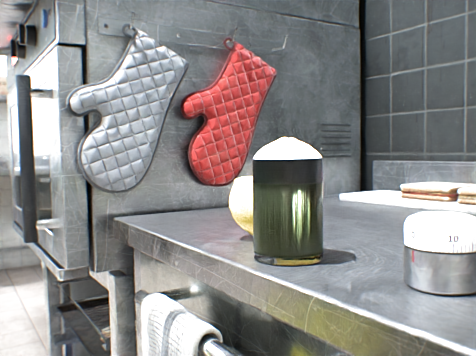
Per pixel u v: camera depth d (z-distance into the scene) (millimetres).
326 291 381
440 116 1050
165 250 637
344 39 1168
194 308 640
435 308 336
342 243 573
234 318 549
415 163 1085
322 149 1142
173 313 553
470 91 986
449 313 325
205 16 955
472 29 975
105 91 817
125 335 898
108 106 822
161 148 917
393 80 1155
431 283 365
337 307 355
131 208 890
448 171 1014
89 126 843
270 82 1011
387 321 316
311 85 1117
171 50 918
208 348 480
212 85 944
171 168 931
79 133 832
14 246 4065
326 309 366
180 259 596
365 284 398
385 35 1169
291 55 1080
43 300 3185
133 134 850
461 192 815
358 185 1221
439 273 361
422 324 306
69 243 832
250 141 997
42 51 921
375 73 1202
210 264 527
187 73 939
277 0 1051
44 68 906
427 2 1062
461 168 987
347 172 1196
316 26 1117
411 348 298
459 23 999
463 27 991
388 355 315
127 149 845
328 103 1149
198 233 659
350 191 1206
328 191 1164
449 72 1025
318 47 1123
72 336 1529
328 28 1138
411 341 298
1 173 3402
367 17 1215
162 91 874
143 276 806
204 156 932
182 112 912
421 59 1084
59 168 831
